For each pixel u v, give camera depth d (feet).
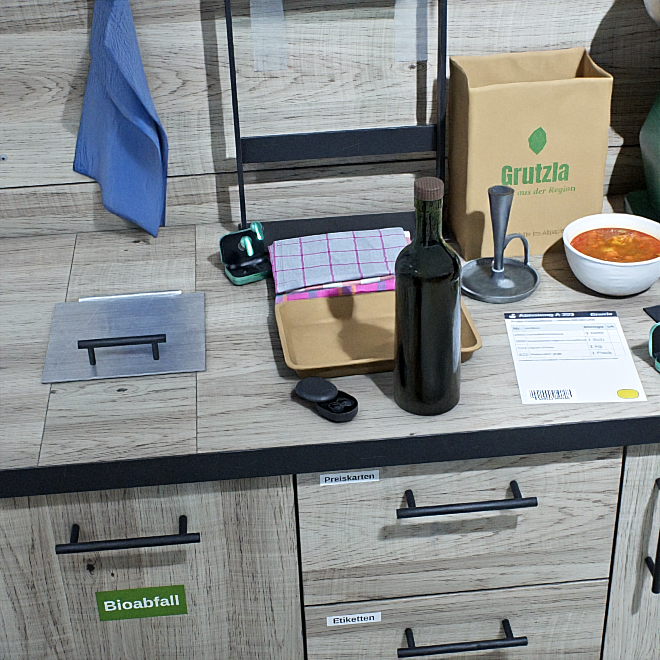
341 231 6.176
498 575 5.268
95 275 5.910
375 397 4.982
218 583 5.143
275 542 5.058
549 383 5.022
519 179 5.754
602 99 5.581
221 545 5.040
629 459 5.012
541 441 4.822
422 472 4.945
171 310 5.584
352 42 5.926
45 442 4.793
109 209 6.047
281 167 6.222
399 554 5.155
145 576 5.087
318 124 6.123
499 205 5.454
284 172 6.230
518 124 5.608
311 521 5.020
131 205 6.030
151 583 5.109
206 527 4.985
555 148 5.695
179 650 5.317
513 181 5.755
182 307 5.603
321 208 6.352
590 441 4.845
